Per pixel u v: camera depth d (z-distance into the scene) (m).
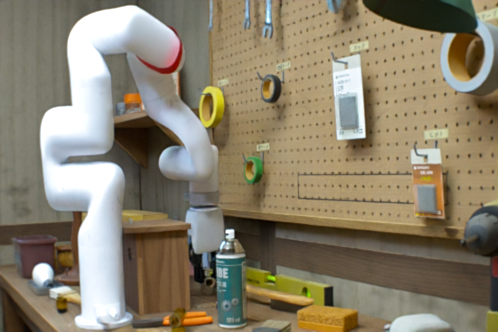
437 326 0.947
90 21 1.234
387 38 1.161
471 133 0.994
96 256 1.219
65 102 2.208
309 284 1.357
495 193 0.953
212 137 1.769
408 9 0.817
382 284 1.235
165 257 1.360
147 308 1.339
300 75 1.407
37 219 2.144
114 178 1.230
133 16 1.179
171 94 1.356
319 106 1.350
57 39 2.191
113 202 1.231
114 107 2.313
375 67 1.193
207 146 1.397
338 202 1.301
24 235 2.114
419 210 1.067
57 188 1.229
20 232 2.106
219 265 1.211
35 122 2.145
